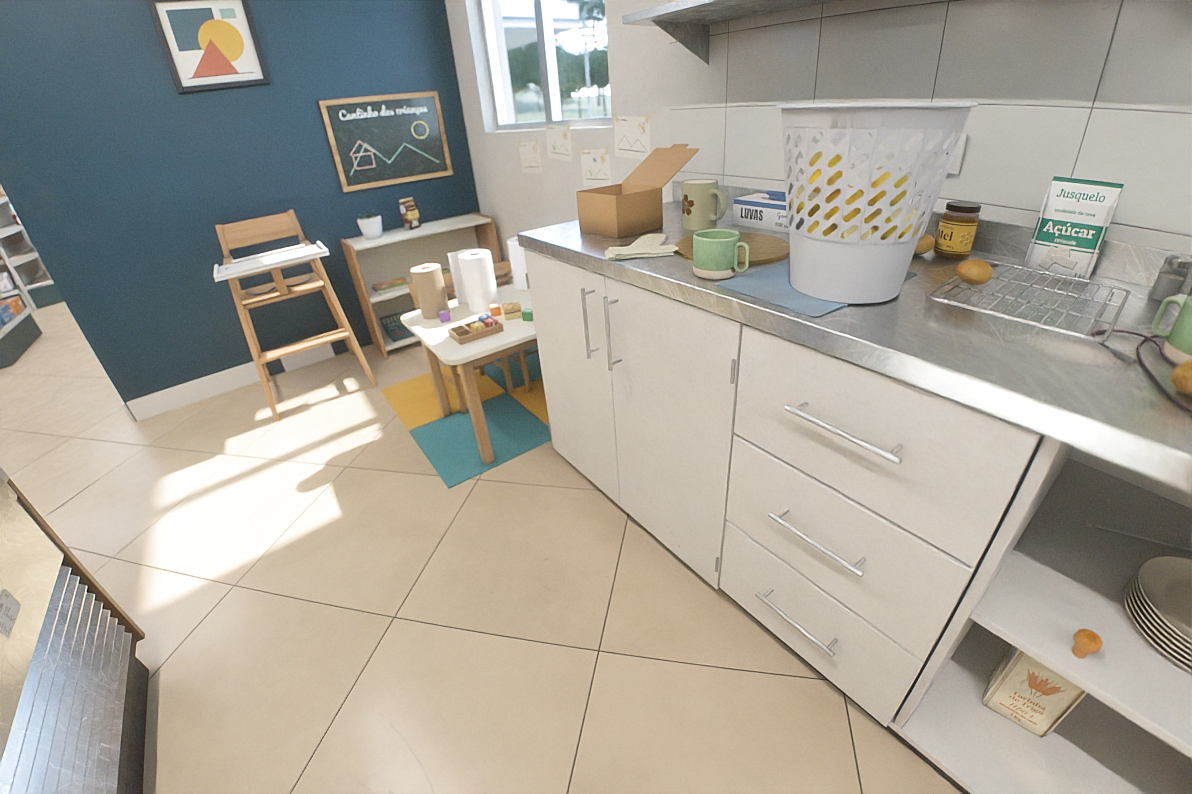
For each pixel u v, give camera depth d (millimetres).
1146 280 809
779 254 1034
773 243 1115
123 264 2135
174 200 2169
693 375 1015
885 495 741
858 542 816
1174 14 662
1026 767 824
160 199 2133
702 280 934
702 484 1129
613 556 1491
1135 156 771
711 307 889
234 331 2543
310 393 2528
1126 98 751
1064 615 700
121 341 2238
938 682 980
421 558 1524
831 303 791
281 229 2360
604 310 1126
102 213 2015
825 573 906
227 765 1009
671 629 1268
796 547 946
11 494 897
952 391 596
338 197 2612
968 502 636
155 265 2217
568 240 1286
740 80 1353
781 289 860
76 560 1035
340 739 1061
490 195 2937
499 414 2223
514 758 1019
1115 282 834
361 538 1610
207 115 2121
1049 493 924
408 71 2571
